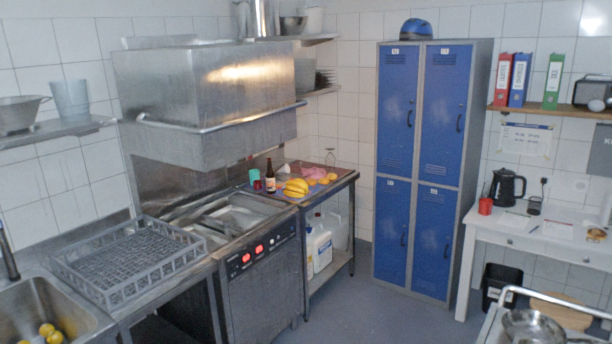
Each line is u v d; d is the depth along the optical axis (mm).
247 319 2124
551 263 2641
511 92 2237
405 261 2810
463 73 2199
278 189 2610
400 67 2406
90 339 1377
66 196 1921
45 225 1864
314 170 2814
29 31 1672
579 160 2366
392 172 2658
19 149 1721
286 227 2269
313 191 2553
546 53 2303
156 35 2162
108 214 2117
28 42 1676
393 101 2500
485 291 2622
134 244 1970
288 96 2071
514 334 1365
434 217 2572
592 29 2139
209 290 1867
